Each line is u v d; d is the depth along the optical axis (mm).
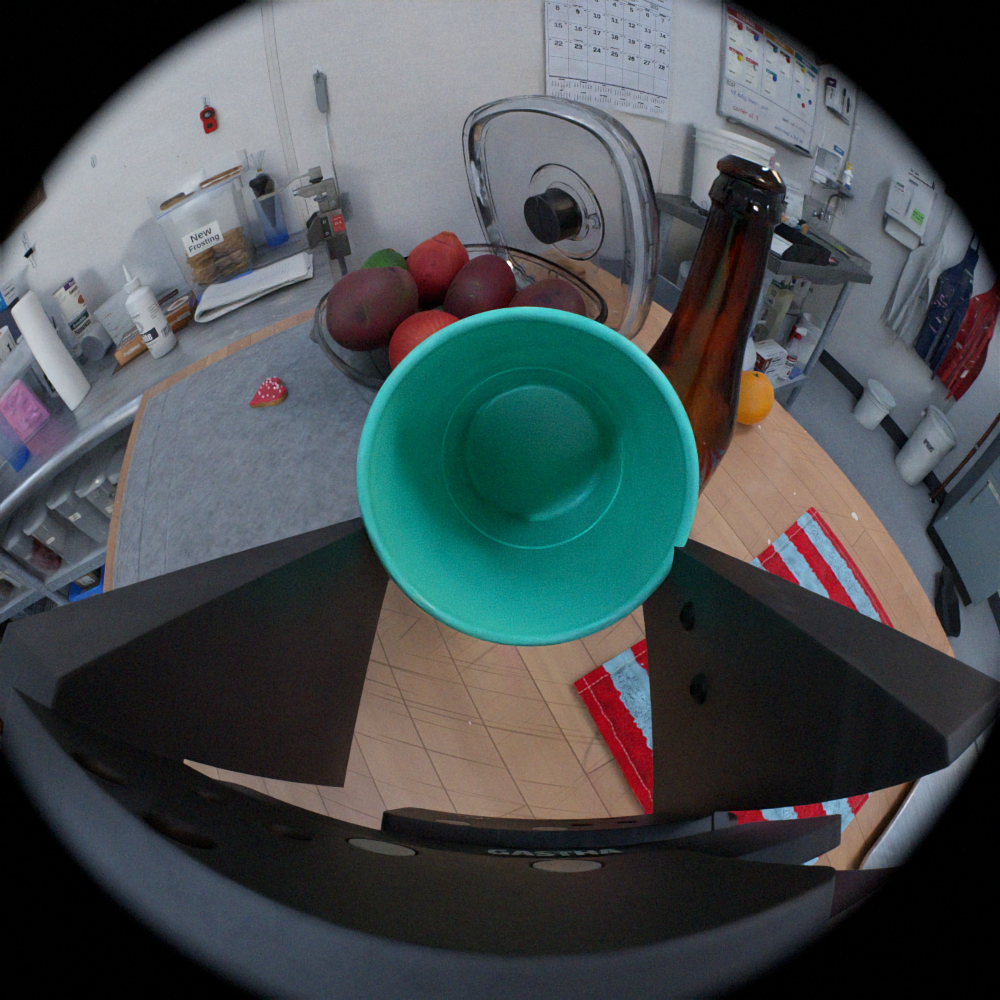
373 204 849
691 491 77
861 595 209
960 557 904
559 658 215
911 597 202
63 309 478
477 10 415
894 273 1086
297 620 58
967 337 745
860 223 1128
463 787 174
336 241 720
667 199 988
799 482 278
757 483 279
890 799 111
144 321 423
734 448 300
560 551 138
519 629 92
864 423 1578
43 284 434
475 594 105
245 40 285
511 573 124
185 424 347
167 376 447
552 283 295
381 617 232
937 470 1232
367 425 83
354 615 82
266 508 279
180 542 262
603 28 487
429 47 499
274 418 338
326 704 66
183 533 267
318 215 652
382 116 642
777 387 1369
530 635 89
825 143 849
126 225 518
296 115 547
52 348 353
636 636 219
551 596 107
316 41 381
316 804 164
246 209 696
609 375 99
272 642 50
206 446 323
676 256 1342
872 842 94
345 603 78
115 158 346
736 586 52
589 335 76
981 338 642
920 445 1192
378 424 85
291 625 56
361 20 367
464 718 197
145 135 356
